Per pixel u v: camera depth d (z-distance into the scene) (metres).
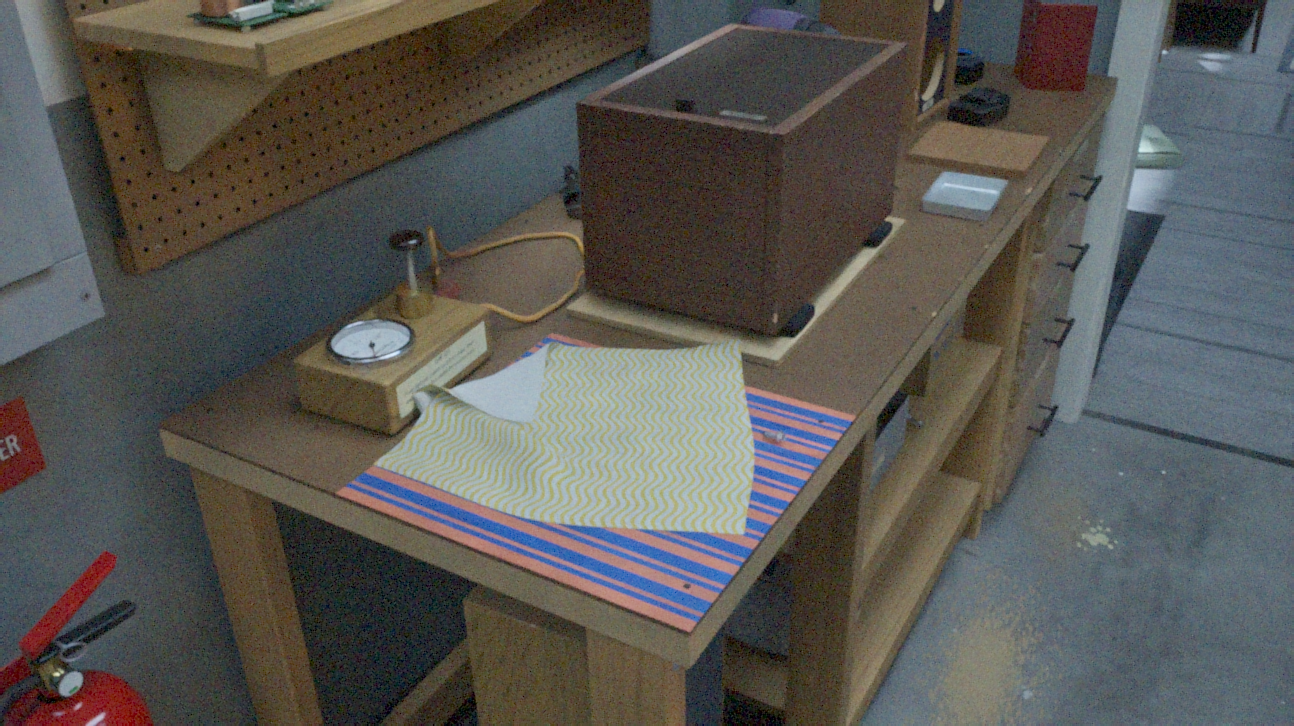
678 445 1.210
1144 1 2.288
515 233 1.717
